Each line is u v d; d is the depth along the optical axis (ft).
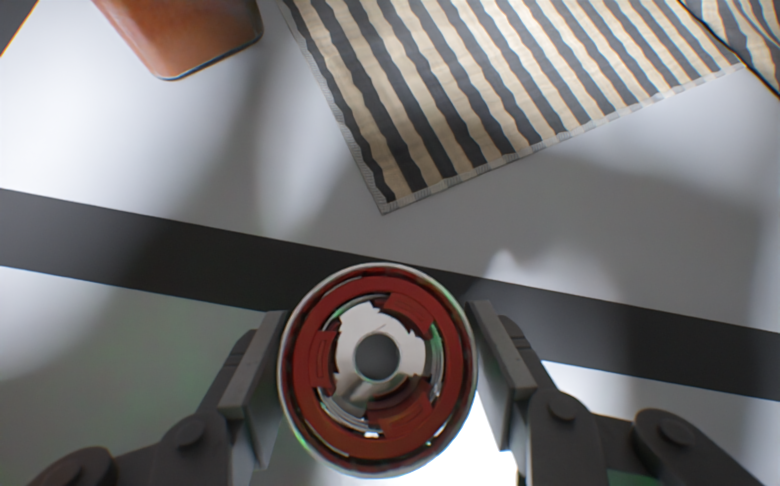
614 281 0.478
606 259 0.487
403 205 0.473
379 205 0.469
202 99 0.494
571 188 0.516
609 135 0.555
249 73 0.516
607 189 0.523
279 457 0.372
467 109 0.534
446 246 0.466
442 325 0.318
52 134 0.454
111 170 0.448
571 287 0.468
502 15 0.604
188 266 0.421
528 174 0.515
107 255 0.415
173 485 0.175
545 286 0.464
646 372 0.443
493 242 0.476
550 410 0.209
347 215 0.464
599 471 0.176
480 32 0.586
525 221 0.491
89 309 0.395
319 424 0.283
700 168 0.554
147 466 0.200
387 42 0.557
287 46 0.539
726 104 0.604
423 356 0.358
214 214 0.445
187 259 0.423
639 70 0.599
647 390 0.437
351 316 0.362
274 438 0.273
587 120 0.553
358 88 0.523
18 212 0.419
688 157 0.559
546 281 0.467
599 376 0.436
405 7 0.584
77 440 0.357
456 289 0.449
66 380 0.372
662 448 0.187
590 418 0.206
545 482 0.172
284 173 0.473
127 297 0.404
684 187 0.539
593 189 0.520
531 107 0.549
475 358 0.302
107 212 0.430
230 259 0.429
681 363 0.452
